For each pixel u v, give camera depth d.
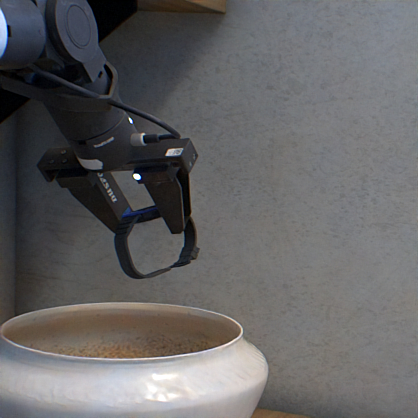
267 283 1.038
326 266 1.014
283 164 1.013
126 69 1.055
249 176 1.027
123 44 1.052
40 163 0.790
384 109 0.971
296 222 1.018
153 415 0.715
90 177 0.784
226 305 1.057
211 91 1.028
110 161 0.750
